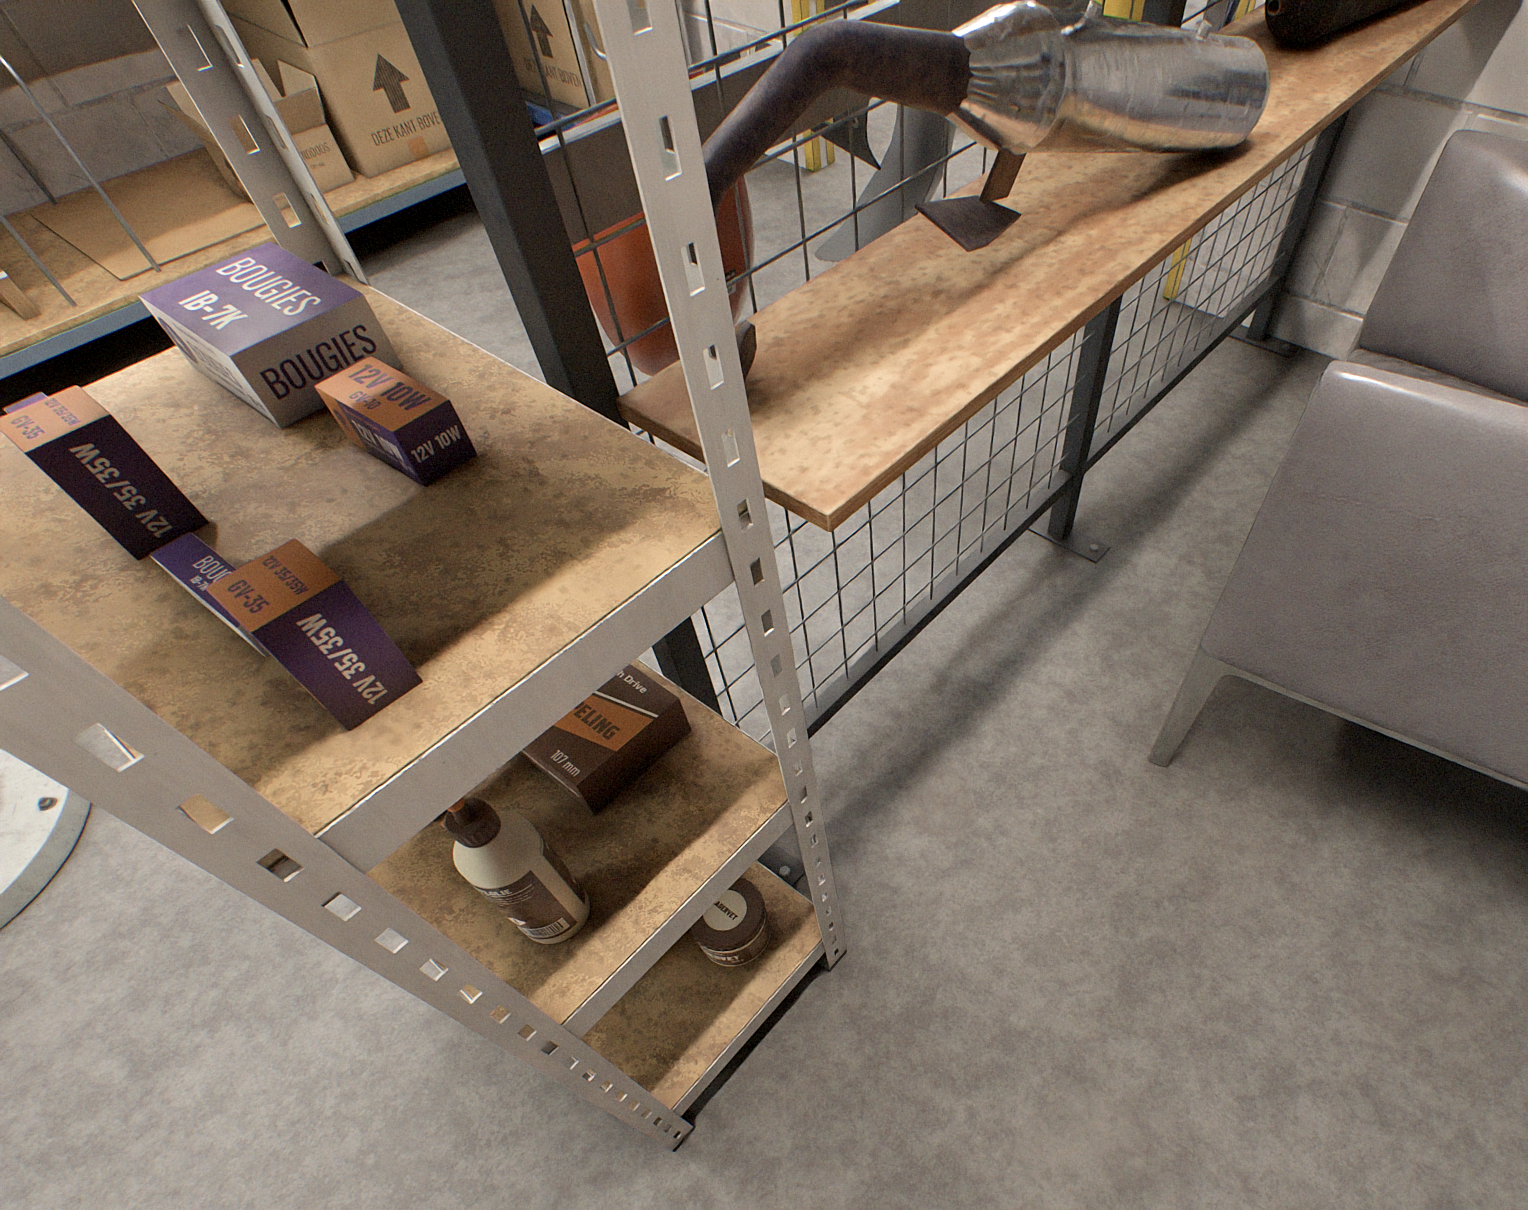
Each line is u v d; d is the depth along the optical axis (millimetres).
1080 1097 1132
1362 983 1217
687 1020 1072
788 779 778
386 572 502
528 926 690
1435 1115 1117
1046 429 1943
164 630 477
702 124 648
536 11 2397
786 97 577
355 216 2208
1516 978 1220
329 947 1255
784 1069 1154
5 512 534
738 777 824
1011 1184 1074
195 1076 1153
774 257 746
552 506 534
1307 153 1843
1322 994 1208
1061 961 1237
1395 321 1276
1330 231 1915
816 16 652
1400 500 866
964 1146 1099
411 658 465
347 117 2160
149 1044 1177
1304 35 1050
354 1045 1175
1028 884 1306
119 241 2068
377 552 512
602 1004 727
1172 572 1683
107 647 470
